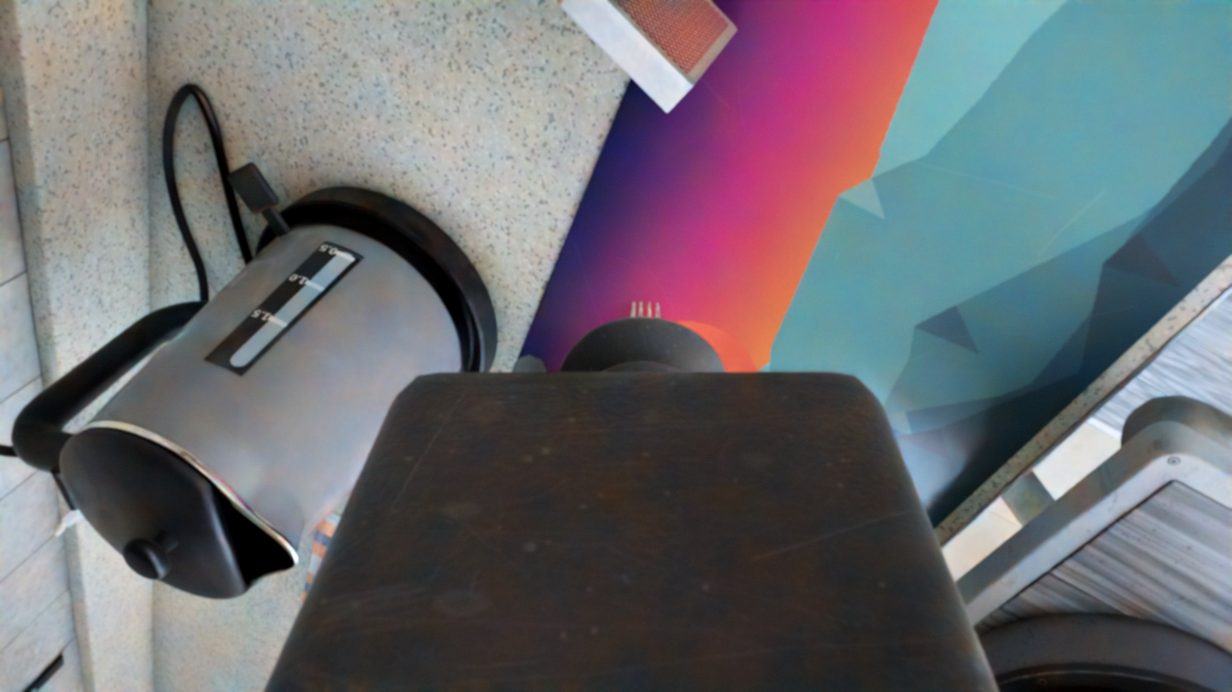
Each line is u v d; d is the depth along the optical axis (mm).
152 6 524
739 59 420
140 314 684
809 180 443
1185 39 353
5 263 549
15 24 448
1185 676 422
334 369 464
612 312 535
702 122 444
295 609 902
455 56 473
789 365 512
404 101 501
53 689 925
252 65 523
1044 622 467
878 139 419
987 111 395
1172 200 389
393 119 511
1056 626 460
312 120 531
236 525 509
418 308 518
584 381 53
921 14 381
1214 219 388
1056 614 467
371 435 481
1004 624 485
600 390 52
